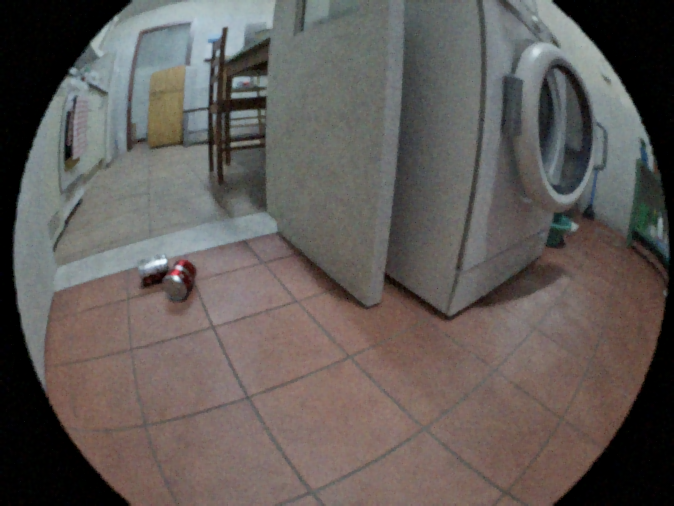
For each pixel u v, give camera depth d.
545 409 0.401
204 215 1.146
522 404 0.426
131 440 0.307
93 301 0.599
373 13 0.429
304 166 0.768
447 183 0.568
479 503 0.261
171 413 0.388
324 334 0.607
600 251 1.058
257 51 1.227
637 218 1.181
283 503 0.285
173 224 1.061
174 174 1.818
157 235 0.971
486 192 0.527
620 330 0.550
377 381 0.502
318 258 0.814
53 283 0.619
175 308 0.634
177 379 0.457
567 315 0.650
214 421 0.396
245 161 2.095
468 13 0.378
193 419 0.389
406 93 0.585
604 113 1.194
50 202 0.752
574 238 1.166
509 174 0.560
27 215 0.359
